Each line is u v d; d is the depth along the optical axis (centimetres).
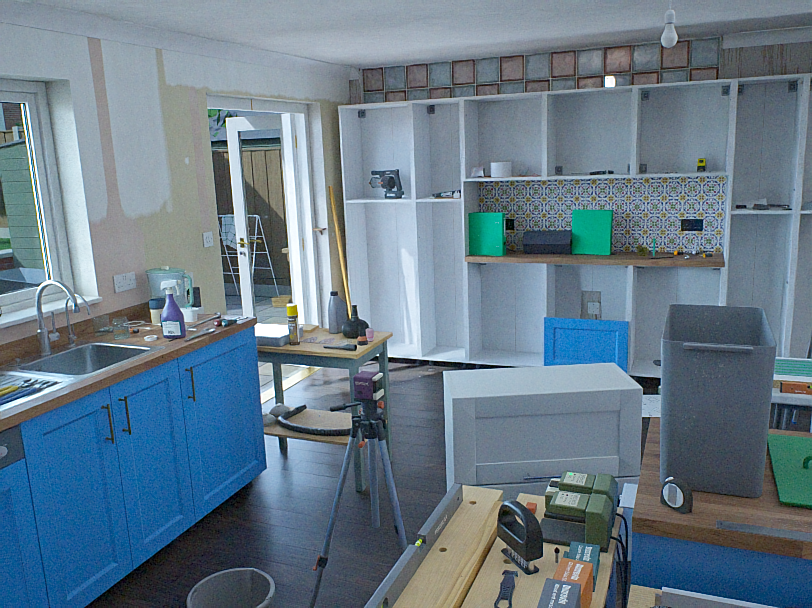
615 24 417.0
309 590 288.3
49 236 342.3
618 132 513.8
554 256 523.1
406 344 611.1
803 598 147.8
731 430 159.9
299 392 529.0
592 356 518.4
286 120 546.8
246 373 363.2
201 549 321.8
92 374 276.7
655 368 519.6
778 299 497.3
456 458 286.1
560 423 285.7
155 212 384.2
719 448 161.8
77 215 343.8
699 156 497.2
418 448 421.2
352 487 375.5
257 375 370.9
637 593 151.9
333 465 402.9
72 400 258.8
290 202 560.7
